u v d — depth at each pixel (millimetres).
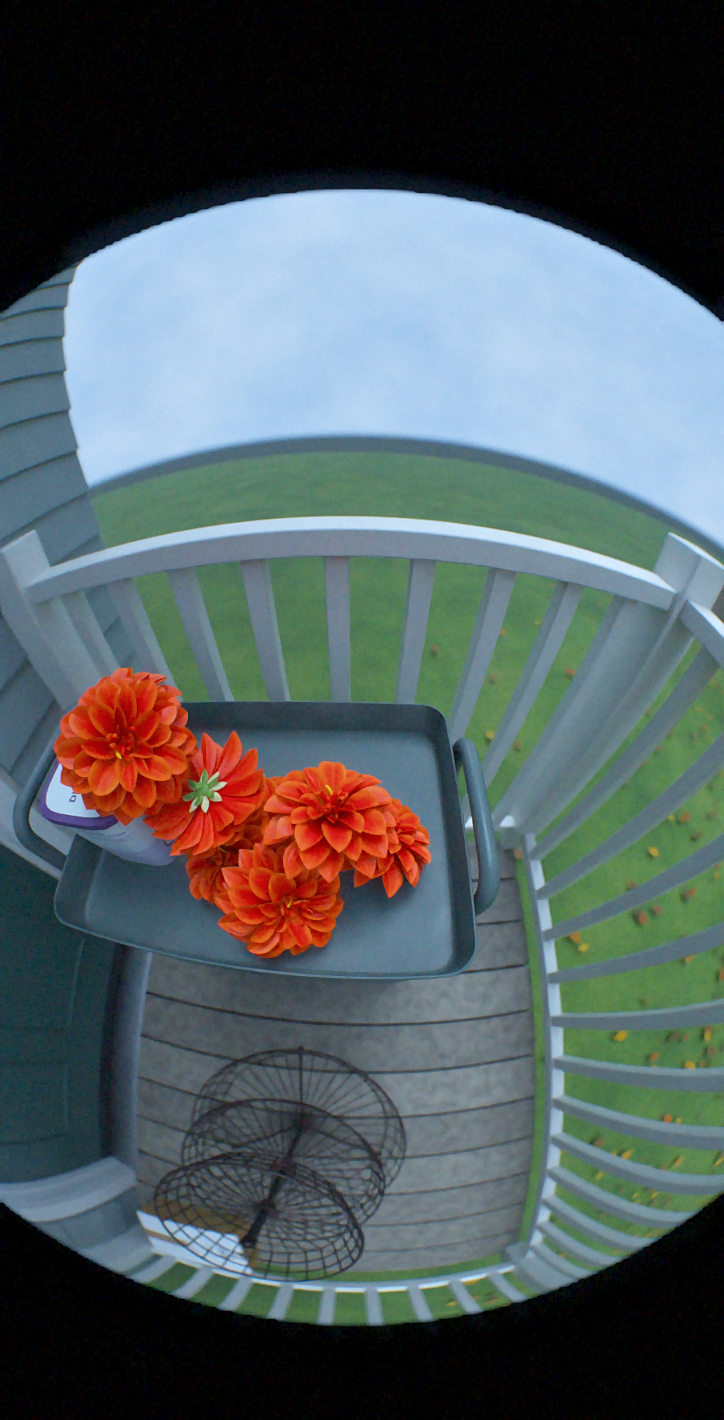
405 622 484
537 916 842
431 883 356
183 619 471
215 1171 439
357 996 824
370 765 451
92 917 310
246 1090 633
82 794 218
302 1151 522
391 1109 572
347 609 466
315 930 293
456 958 302
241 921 266
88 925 302
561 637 475
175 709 256
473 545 363
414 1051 722
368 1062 705
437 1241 265
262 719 469
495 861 284
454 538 359
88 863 333
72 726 203
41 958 506
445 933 322
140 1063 633
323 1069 690
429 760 456
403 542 368
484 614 461
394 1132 567
